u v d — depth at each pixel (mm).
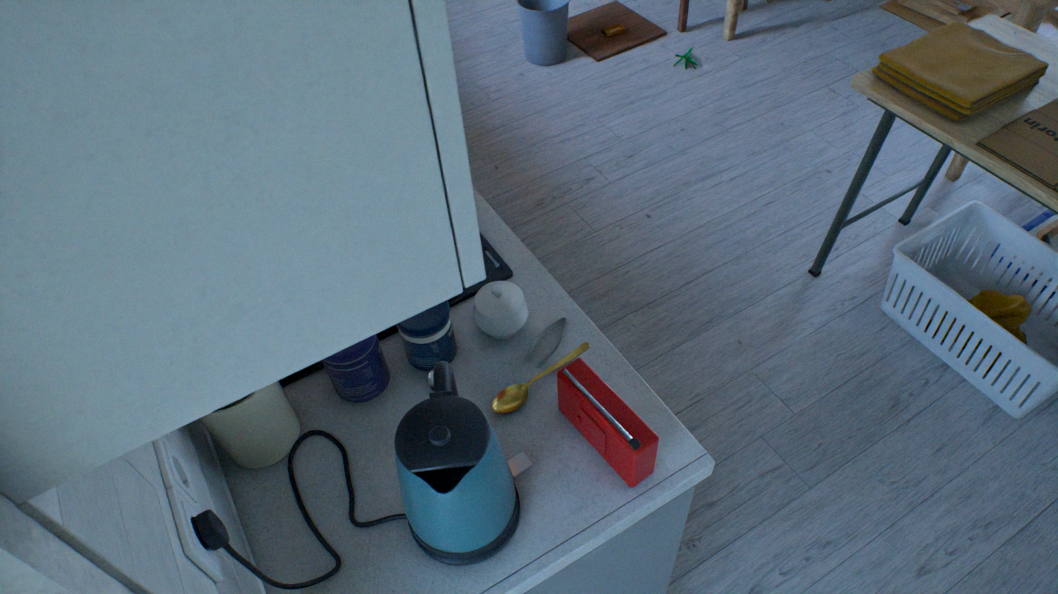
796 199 2677
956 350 2095
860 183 2072
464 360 1160
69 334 368
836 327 2276
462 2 3849
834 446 2004
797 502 1904
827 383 2142
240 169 360
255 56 327
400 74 374
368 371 1067
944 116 1731
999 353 2129
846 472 1951
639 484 1000
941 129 1698
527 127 3070
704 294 2399
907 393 2101
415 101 389
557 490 1002
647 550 1124
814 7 3604
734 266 2474
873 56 3281
